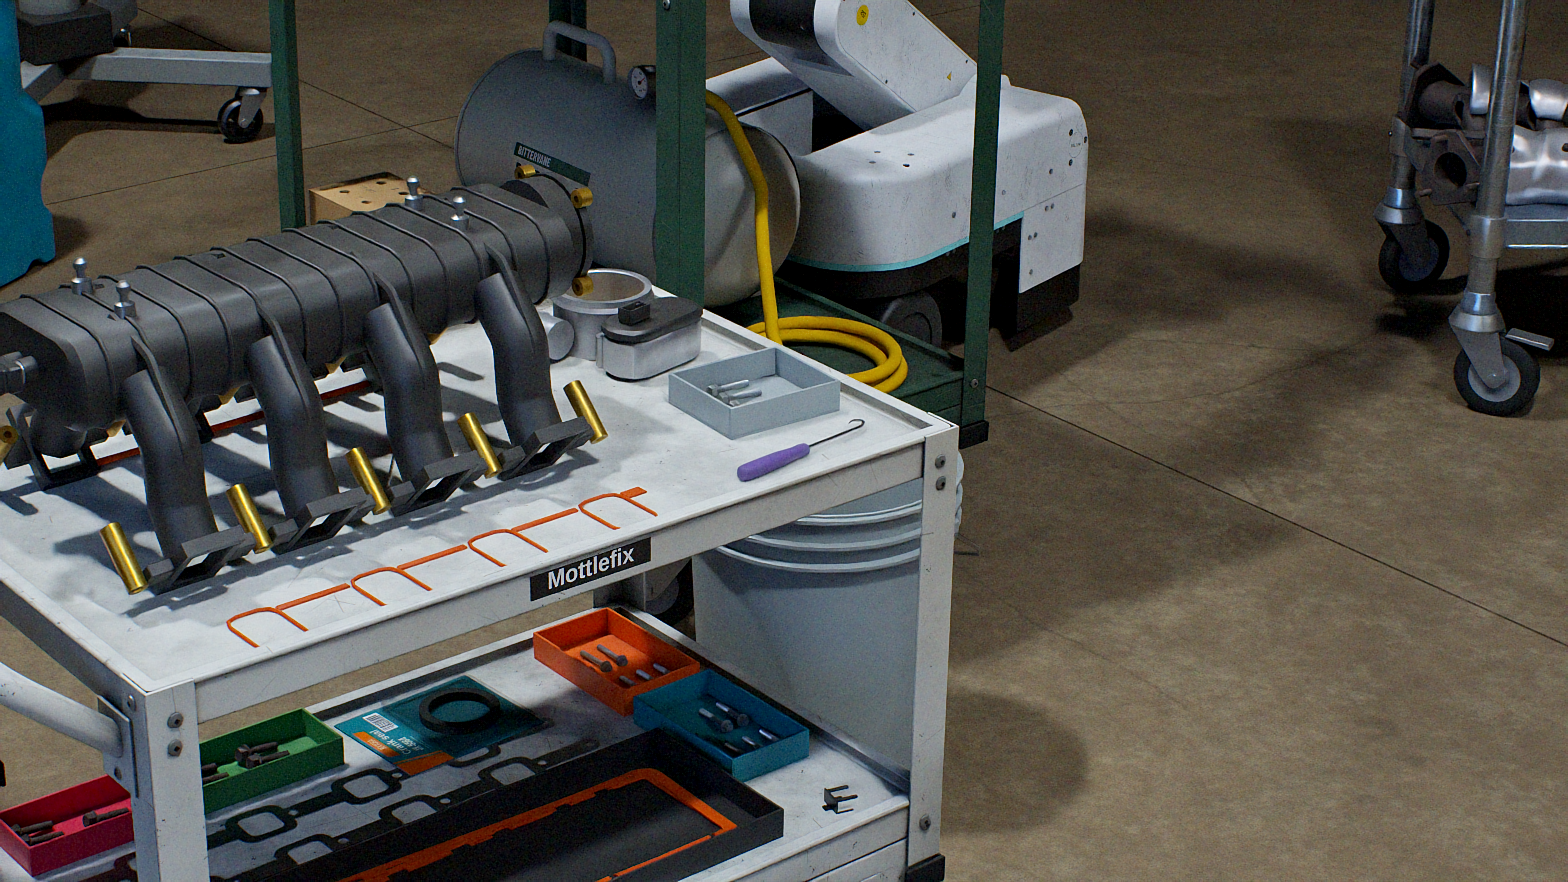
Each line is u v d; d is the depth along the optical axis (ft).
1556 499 12.761
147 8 19.984
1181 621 11.601
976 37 19.634
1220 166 17.098
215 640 6.994
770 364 8.588
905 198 13.046
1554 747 10.694
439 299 7.699
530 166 8.249
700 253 10.574
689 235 10.510
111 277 7.422
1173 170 17.010
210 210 16.050
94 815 8.407
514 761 8.857
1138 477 12.904
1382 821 10.185
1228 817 10.195
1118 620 11.600
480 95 12.806
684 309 8.656
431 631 7.176
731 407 8.146
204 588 7.252
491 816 8.531
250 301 7.340
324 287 7.472
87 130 17.377
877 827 8.568
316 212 12.788
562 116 12.404
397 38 19.367
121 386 7.089
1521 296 15.145
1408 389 13.921
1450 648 11.420
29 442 7.775
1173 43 19.588
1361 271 15.455
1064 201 14.158
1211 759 10.574
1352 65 19.173
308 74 18.547
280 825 8.491
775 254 12.094
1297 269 15.465
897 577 9.867
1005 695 11.002
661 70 10.294
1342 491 12.801
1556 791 10.395
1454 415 13.631
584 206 8.069
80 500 7.724
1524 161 13.389
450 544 7.514
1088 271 15.376
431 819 8.378
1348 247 15.808
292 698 10.880
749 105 13.866
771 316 11.404
